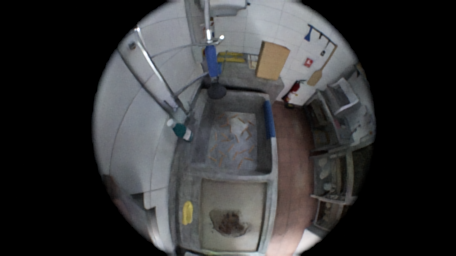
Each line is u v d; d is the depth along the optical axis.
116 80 0.078
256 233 0.278
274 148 0.515
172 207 0.302
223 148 0.781
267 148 0.582
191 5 0.159
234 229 0.295
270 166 0.494
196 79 0.361
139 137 0.202
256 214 0.342
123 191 0.059
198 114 0.600
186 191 0.387
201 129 0.609
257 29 0.613
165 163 0.345
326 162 1.109
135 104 0.174
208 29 0.109
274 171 0.453
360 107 0.469
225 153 0.763
